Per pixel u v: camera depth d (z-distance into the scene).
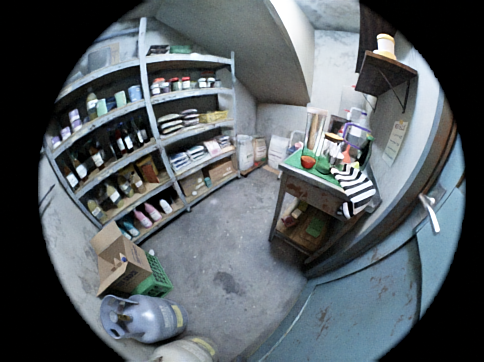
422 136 0.089
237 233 1.122
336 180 0.430
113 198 0.573
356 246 0.342
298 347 0.182
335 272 0.441
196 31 0.469
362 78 0.303
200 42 0.637
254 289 0.717
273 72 0.994
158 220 1.018
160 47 0.355
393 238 0.185
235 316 0.545
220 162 1.551
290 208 1.089
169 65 0.582
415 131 0.116
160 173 1.054
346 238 0.454
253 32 0.489
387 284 0.118
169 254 0.884
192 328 0.420
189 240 1.030
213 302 0.618
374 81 0.260
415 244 0.094
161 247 0.925
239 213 1.318
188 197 1.313
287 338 0.289
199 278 0.759
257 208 1.374
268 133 2.055
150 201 1.158
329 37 0.544
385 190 0.270
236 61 0.942
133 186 0.829
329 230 0.869
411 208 0.142
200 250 0.961
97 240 0.334
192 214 1.288
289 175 0.551
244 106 1.700
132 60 0.254
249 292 0.699
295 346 0.198
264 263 0.888
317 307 0.352
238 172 1.743
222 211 1.337
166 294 0.585
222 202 1.447
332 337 0.129
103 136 0.491
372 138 0.391
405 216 0.161
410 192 0.143
